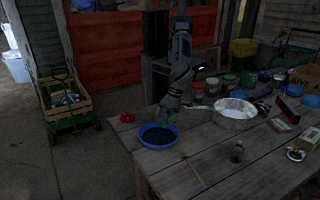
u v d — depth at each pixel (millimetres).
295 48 2579
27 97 2924
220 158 803
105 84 3066
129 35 2932
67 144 2025
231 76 1262
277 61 2685
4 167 1770
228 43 3871
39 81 2387
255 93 1291
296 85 1323
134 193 1530
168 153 831
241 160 792
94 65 2864
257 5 3638
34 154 1906
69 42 2429
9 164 1800
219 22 3572
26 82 3379
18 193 1541
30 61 2311
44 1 2156
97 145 2007
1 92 3073
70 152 1925
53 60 2454
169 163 783
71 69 2579
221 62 3999
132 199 1486
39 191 1554
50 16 2243
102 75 2991
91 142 2047
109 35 2787
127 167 1754
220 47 3533
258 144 872
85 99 2272
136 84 3278
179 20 941
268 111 1018
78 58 2700
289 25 3264
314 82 1226
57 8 2220
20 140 2087
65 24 2326
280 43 3309
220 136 922
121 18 2756
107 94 2981
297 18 3141
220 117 965
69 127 2025
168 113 913
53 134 2064
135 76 3274
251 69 1371
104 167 1757
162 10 1430
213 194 663
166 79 1710
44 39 2311
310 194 1504
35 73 2390
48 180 1643
